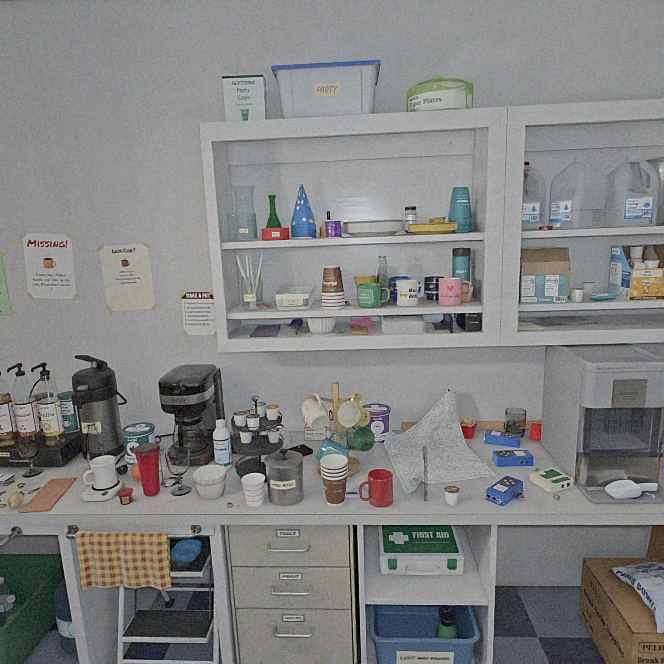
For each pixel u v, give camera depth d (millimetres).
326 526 1659
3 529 1708
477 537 1829
